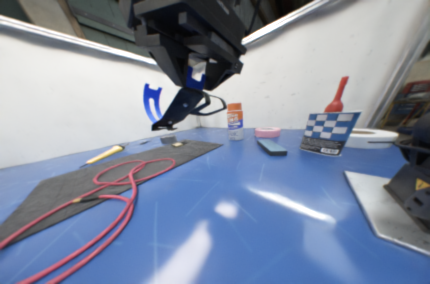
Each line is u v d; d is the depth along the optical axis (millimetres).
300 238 126
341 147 295
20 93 465
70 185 278
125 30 819
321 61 531
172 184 249
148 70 800
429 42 2848
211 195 205
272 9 3026
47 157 542
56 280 106
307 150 360
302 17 491
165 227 153
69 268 118
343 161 279
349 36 452
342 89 263
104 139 700
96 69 612
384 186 177
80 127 604
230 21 102
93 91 618
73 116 579
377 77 458
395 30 394
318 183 210
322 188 197
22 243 149
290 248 118
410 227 121
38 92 492
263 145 402
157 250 127
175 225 154
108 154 480
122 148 554
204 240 133
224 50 112
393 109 3348
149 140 780
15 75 448
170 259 118
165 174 295
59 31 622
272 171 264
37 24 572
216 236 136
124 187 249
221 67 143
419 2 351
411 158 139
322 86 567
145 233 147
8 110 453
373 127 495
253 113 847
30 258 131
